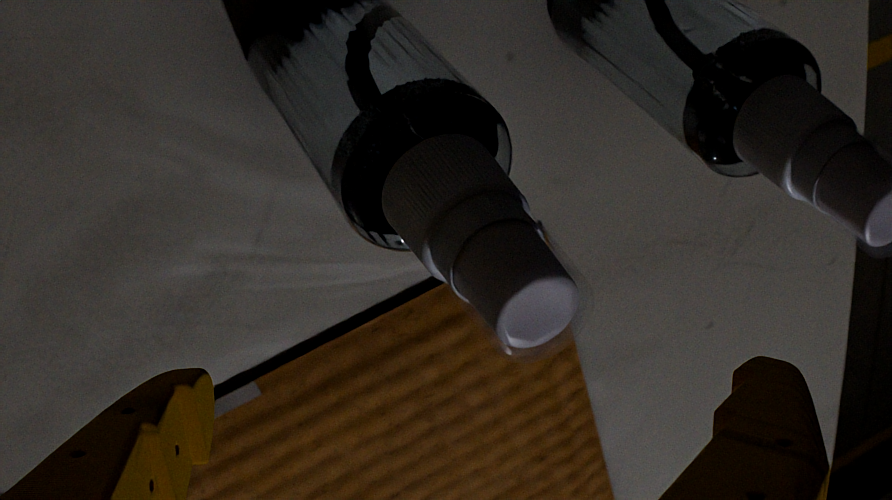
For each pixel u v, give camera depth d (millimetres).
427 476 374
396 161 206
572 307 187
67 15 237
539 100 308
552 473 405
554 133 317
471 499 393
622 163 335
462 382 354
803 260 404
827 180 218
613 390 399
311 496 355
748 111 235
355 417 344
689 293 385
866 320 2149
